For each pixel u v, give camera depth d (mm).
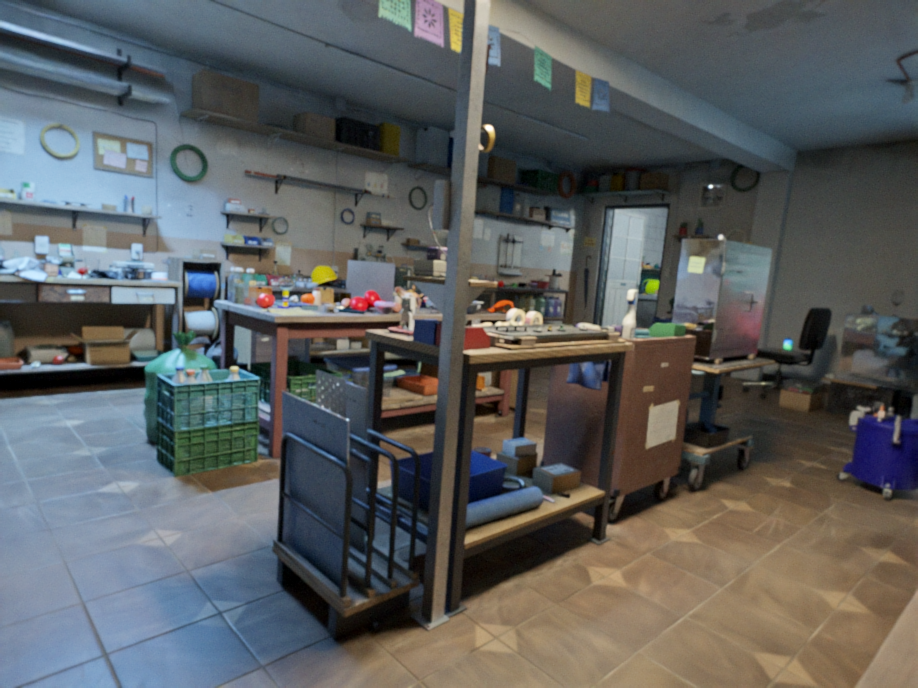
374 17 3706
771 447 3974
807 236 6416
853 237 6113
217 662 1518
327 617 1731
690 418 4635
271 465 2931
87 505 2361
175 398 2647
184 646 1571
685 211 7400
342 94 5461
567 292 7790
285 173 5354
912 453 3096
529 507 2049
